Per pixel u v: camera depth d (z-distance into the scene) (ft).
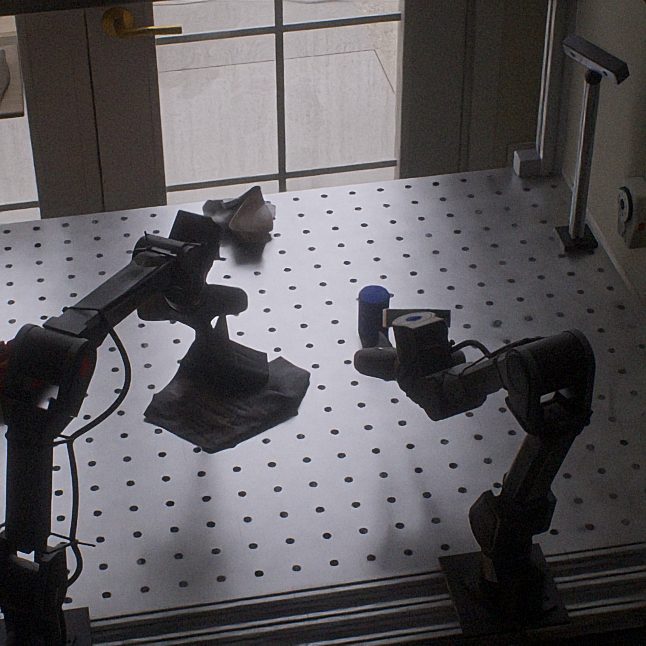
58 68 9.924
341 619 6.729
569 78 9.129
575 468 7.519
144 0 4.703
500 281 8.686
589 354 5.850
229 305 7.305
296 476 7.515
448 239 9.006
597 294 8.577
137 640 6.661
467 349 8.232
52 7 4.667
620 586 6.898
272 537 7.206
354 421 7.812
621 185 9.550
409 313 7.149
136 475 7.542
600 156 9.856
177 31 9.711
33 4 4.652
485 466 7.543
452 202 9.298
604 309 8.472
